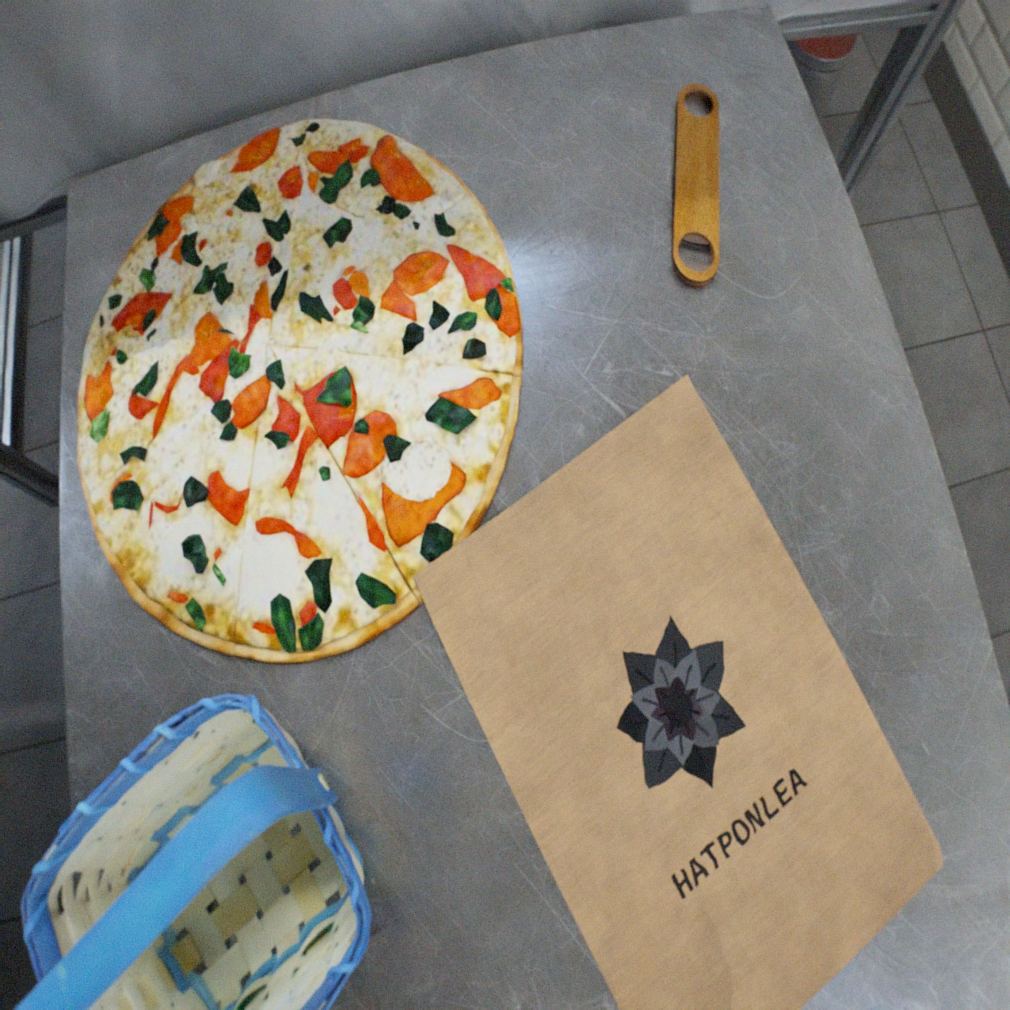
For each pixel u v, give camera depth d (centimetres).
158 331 52.5
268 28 61.5
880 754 44.6
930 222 158.2
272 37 62.4
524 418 50.8
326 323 52.2
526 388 51.3
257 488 49.3
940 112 165.7
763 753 44.9
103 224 56.1
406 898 43.5
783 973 41.6
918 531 48.2
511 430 49.9
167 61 63.1
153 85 65.0
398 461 49.2
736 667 46.3
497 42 70.5
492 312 51.7
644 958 42.2
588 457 49.9
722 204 54.8
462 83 58.2
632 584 47.7
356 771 45.4
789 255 53.7
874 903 42.3
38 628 139.3
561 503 49.2
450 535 48.0
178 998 38.9
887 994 41.1
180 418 50.8
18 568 142.5
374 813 44.7
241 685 46.8
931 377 148.4
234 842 22.7
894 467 49.4
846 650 46.4
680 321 52.4
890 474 49.3
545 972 42.2
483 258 53.0
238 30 61.4
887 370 51.2
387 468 49.1
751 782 44.5
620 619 47.2
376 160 55.4
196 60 63.6
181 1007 38.6
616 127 56.8
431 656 47.0
